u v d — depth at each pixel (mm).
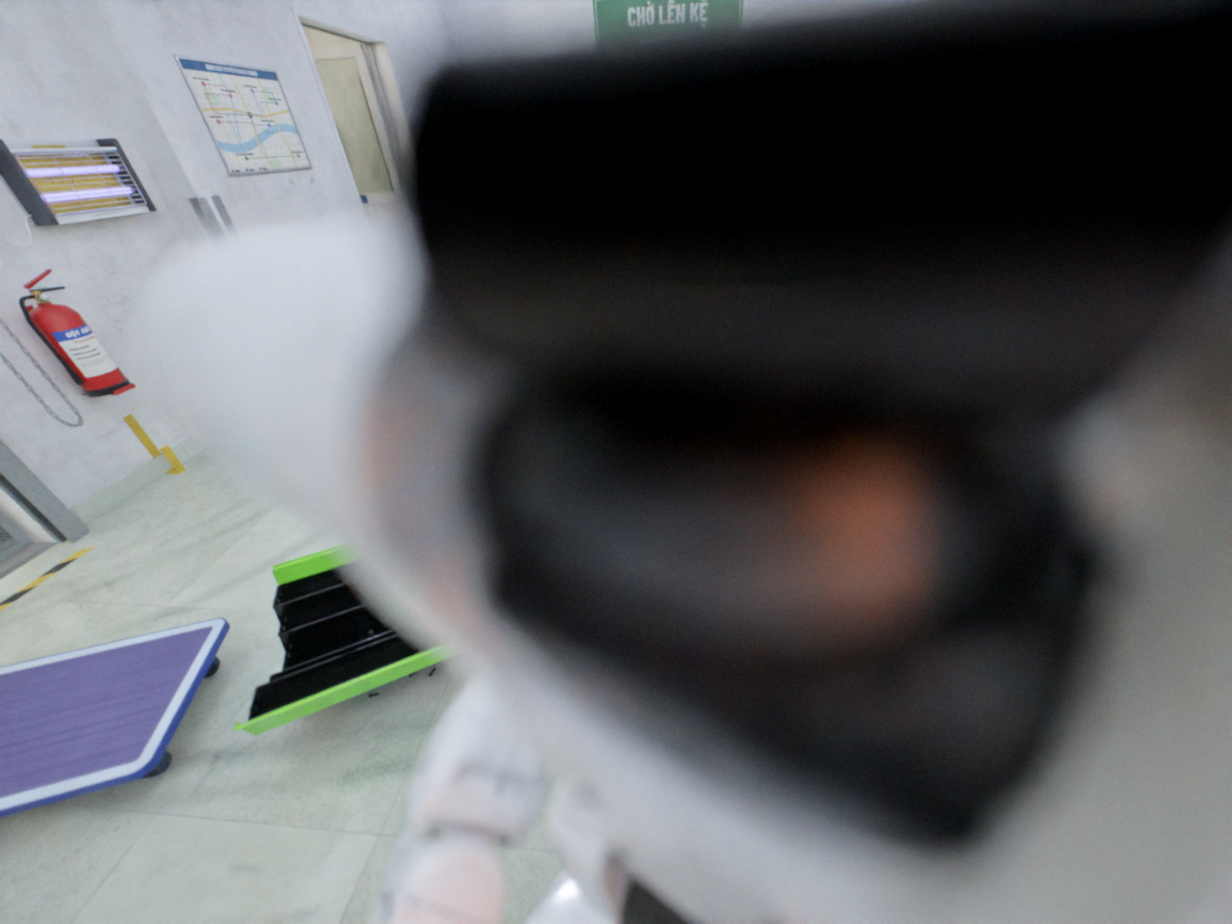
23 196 1884
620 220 51
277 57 3076
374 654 1346
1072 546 61
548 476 72
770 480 59
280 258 114
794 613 56
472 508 78
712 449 65
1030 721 70
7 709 1264
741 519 58
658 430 70
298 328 99
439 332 72
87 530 2084
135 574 1868
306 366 95
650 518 62
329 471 95
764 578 57
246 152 2871
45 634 1645
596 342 62
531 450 78
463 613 126
